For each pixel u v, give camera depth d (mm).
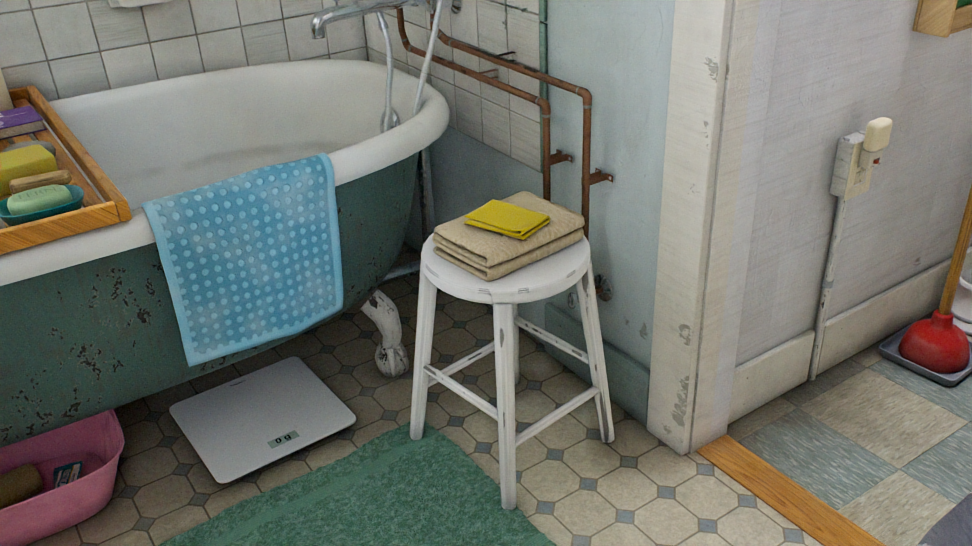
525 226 1450
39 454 1747
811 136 1562
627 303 1723
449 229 1500
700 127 1382
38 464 1747
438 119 1758
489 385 1919
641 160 1554
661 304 1603
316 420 1801
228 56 2115
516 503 1609
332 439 1785
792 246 1671
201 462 1741
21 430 1513
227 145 2097
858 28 1513
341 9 1813
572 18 1591
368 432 1799
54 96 1936
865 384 1873
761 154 1501
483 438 1768
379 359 1943
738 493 1610
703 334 1566
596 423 1795
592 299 1573
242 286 1523
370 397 1899
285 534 1556
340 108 2111
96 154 1958
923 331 1904
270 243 1527
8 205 1335
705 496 1606
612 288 1749
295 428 1782
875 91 1619
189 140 2054
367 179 1696
